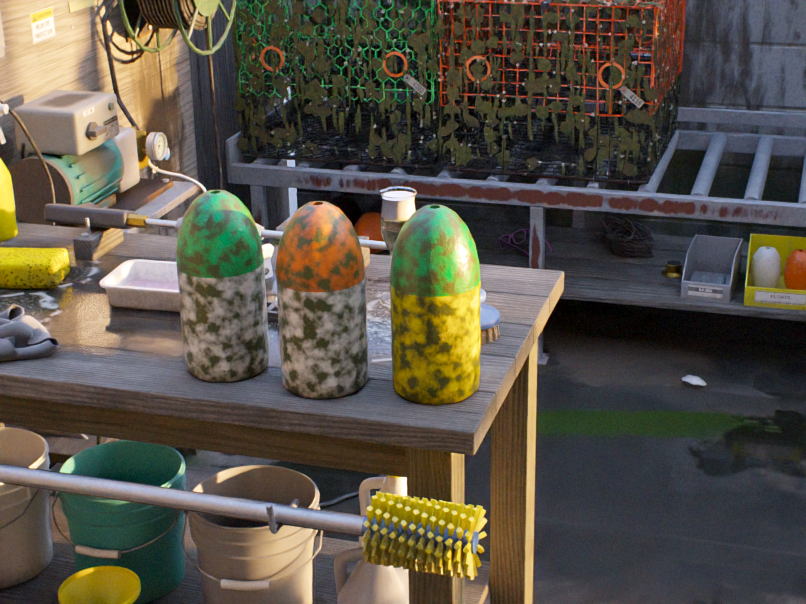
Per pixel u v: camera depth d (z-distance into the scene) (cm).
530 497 261.3
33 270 243.9
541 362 416.2
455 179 406.5
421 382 199.0
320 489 348.9
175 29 379.5
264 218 428.2
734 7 443.2
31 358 218.3
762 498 341.2
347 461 206.8
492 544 263.9
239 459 364.4
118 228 258.6
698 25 448.3
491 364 213.3
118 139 325.8
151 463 272.8
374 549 191.5
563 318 448.4
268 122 442.8
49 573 272.3
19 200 308.3
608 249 446.0
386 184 411.5
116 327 229.1
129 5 364.9
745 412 384.3
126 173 330.8
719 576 310.0
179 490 210.4
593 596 303.7
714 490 345.2
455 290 194.0
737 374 407.2
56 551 279.7
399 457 203.9
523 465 255.6
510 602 267.5
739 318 446.0
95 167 313.3
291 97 416.4
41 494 267.9
